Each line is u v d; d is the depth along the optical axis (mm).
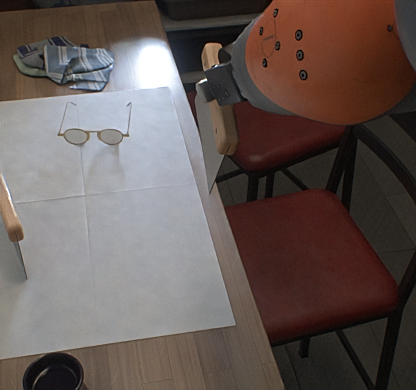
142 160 1306
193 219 1186
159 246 1137
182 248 1134
